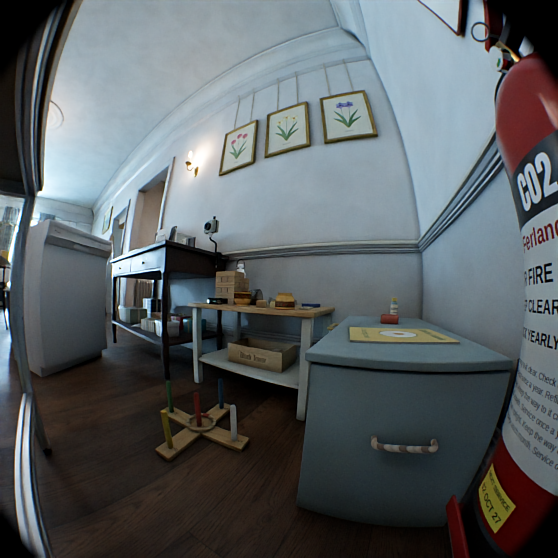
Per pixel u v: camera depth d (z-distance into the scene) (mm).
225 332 1556
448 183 472
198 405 641
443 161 467
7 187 154
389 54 552
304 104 1279
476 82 138
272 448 578
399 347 346
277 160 1409
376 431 279
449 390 225
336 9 699
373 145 1059
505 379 169
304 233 1294
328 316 1108
